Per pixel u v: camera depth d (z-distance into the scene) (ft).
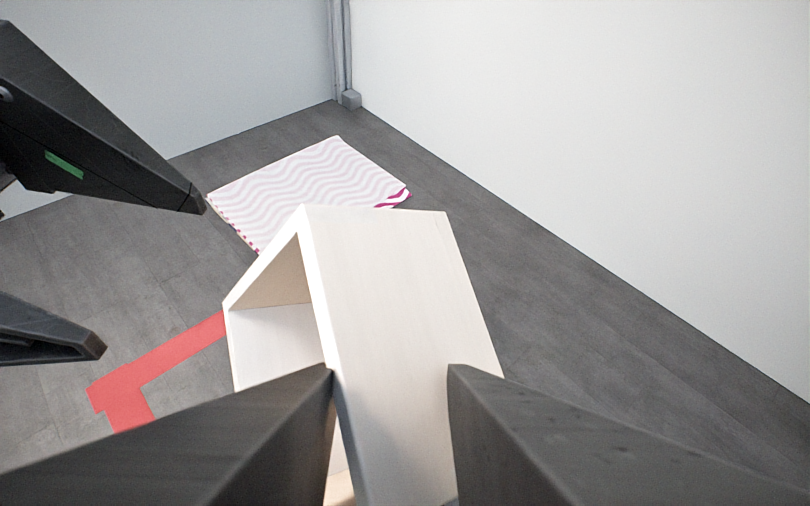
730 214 1.379
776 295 1.391
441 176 2.236
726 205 1.375
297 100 2.547
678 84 1.313
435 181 2.205
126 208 1.951
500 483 0.192
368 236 0.417
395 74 2.289
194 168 2.172
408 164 2.292
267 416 0.199
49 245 1.779
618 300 1.742
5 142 0.571
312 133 2.443
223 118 2.288
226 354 1.489
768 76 1.145
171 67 1.963
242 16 2.046
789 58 1.098
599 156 1.626
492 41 1.738
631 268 1.758
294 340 0.598
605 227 1.758
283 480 0.193
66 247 1.776
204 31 1.969
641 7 1.289
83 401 1.353
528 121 1.793
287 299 0.591
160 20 1.824
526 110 1.774
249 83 2.273
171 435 0.169
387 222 0.441
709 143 1.327
